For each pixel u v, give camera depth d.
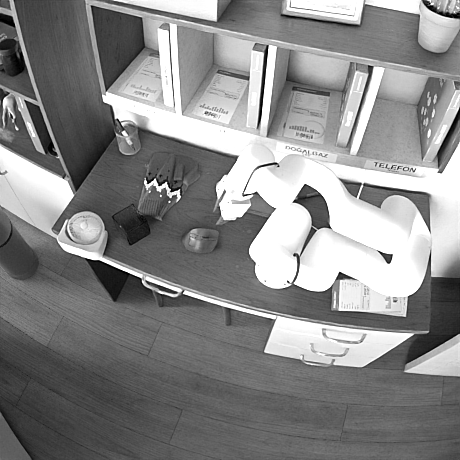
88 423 0.760
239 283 0.913
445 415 0.890
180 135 1.368
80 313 1.237
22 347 0.980
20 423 0.627
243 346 1.250
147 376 1.045
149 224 1.044
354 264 0.742
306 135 0.948
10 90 0.999
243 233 1.064
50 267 1.400
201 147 1.372
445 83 0.859
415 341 1.268
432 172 0.879
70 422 0.735
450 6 0.760
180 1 0.834
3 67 1.068
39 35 0.930
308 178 0.848
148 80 1.062
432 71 0.753
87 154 1.236
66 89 1.084
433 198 1.256
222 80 1.106
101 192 1.111
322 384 1.098
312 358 1.125
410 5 0.955
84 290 1.348
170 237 1.016
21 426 0.615
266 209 1.138
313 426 0.910
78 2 1.089
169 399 0.967
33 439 0.580
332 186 0.807
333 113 1.031
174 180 1.193
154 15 0.841
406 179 1.234
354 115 0.869
